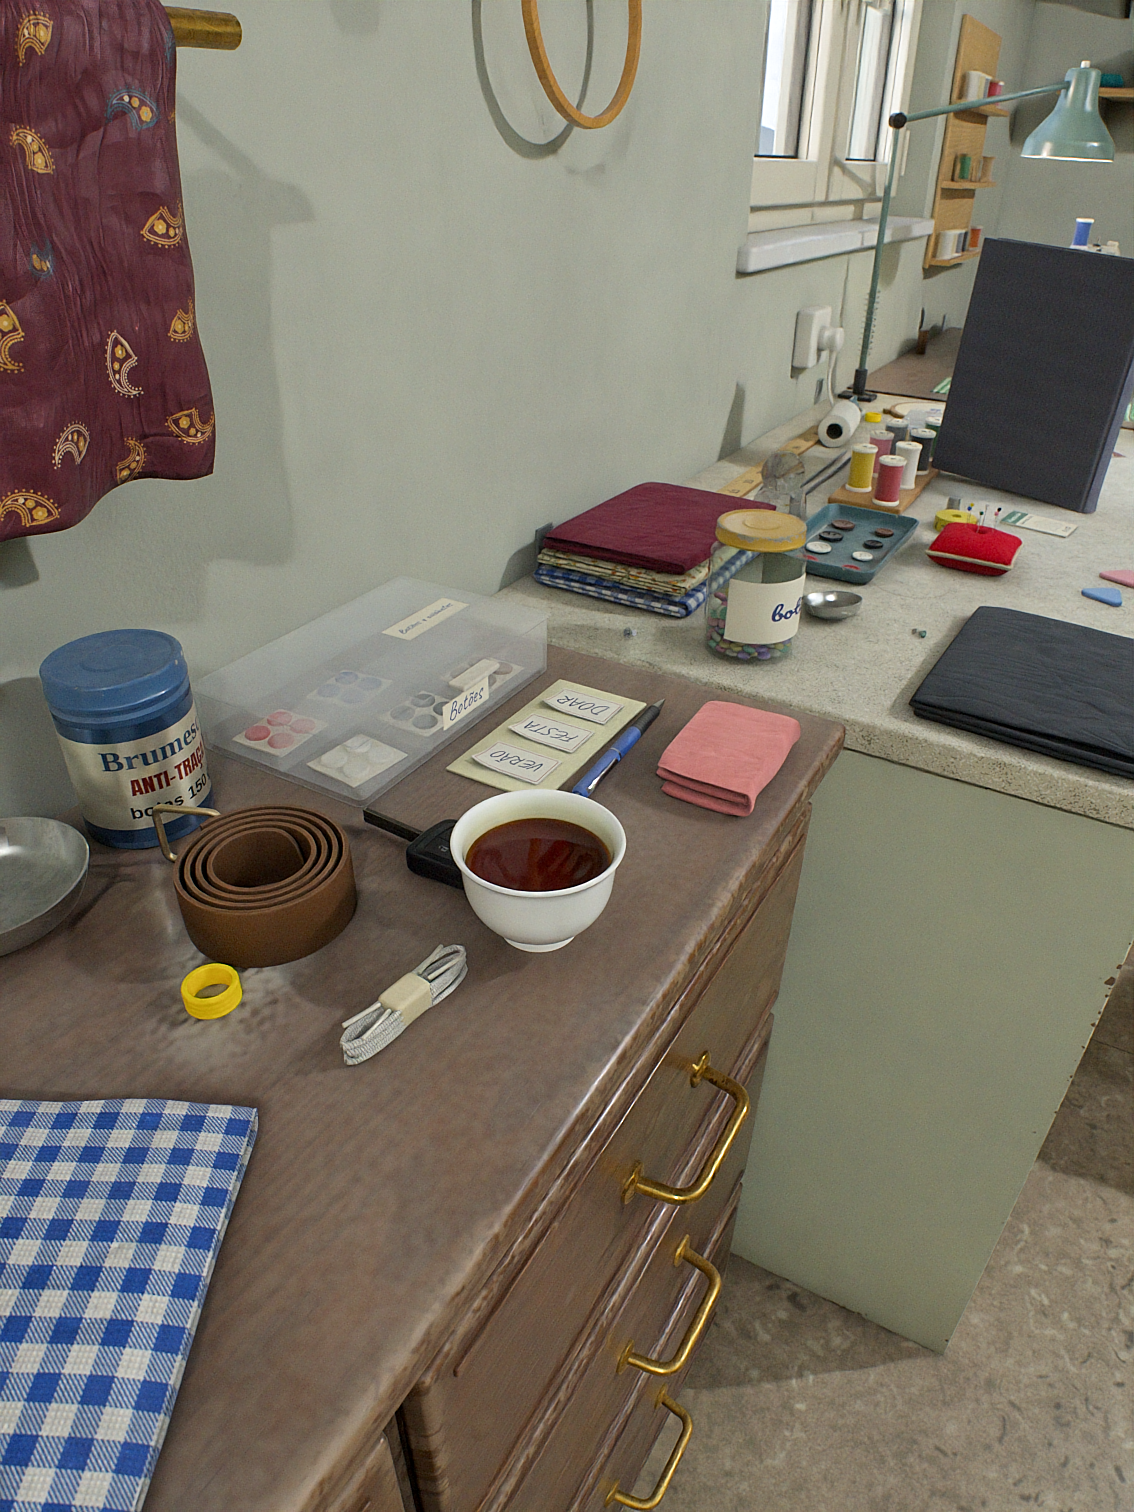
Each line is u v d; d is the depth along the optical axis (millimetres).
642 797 586
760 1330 1093
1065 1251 1172
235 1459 284
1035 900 753
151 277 441
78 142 399
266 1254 341
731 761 580
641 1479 962
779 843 577
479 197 763
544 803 493
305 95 591
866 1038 906
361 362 704
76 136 397
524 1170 372
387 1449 334
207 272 570
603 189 913
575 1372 544
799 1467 972
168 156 430
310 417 676
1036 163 2571
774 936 677
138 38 403
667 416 1175
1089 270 1083
